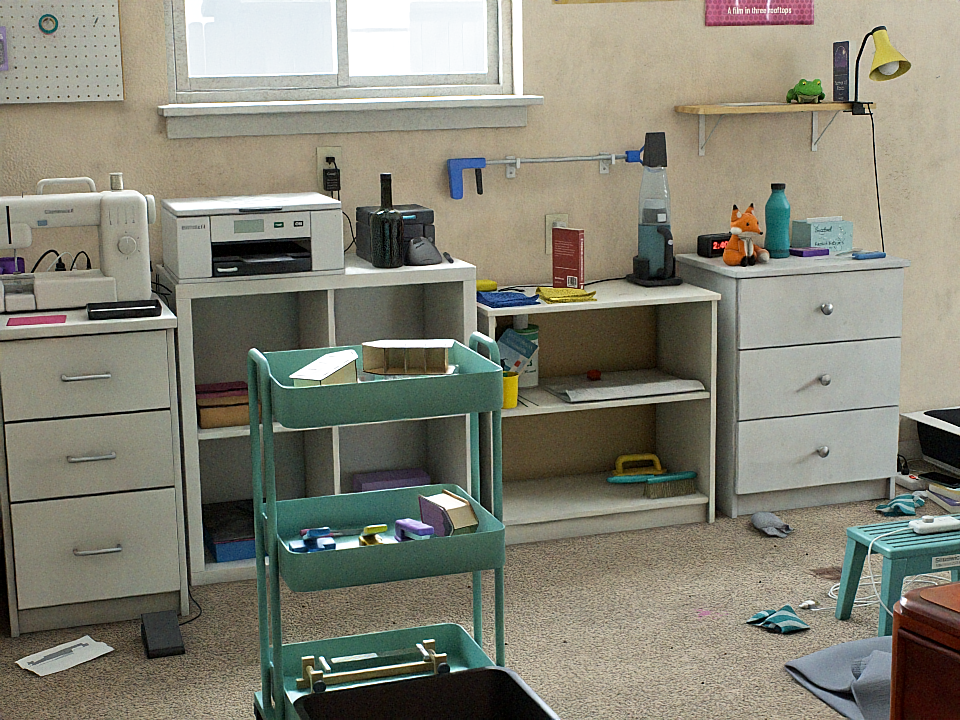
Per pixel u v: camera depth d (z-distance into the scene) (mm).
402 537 3089
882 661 3272
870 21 4848
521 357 4451
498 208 4579
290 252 4011
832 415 4585
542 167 4599
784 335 4488
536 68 4539
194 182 4293
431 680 2864
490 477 4294
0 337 3575
